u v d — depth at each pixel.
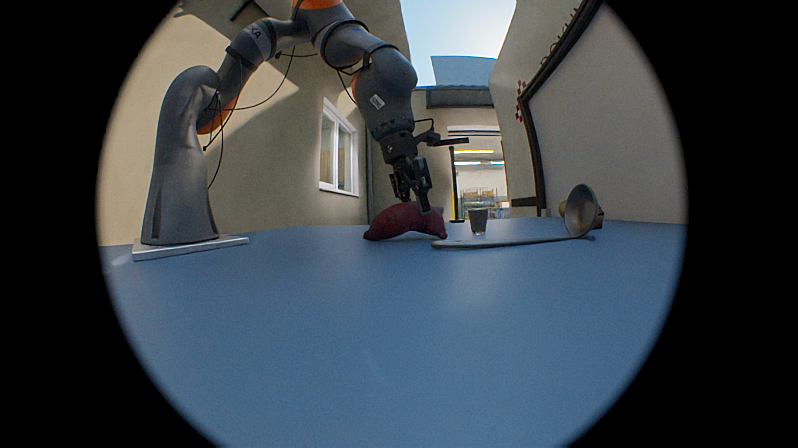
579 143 0.395
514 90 1.238
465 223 0.683
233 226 0.843
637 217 0.154
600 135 0.276
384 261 0.221
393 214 0.346
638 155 0.129
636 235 0.096
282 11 0.677
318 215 1.867
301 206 1.582
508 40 0.967
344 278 0.162
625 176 0.198
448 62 3.848
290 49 1.145
